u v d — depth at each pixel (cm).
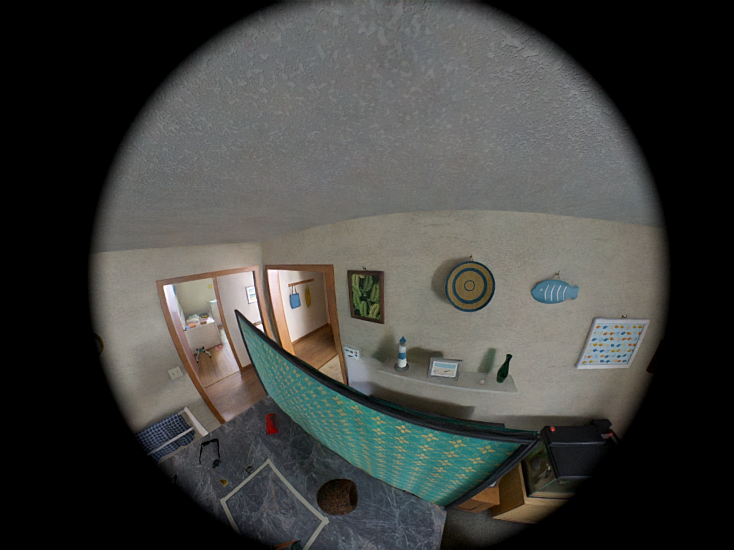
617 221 26.9
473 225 67.6
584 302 42.2
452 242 73.9
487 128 15.4
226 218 50.8
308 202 55.3
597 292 37.7
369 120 17.1
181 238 58.7
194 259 92.8
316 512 28.9
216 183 23.6
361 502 36.9
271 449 58.6
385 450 39.0
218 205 35.6
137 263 45.8
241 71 5.3
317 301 427.4
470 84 9.0
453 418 69.8
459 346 79.4
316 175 34.3
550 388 52.2
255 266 158.7
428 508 31.8
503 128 14.3
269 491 32.9
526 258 57.2
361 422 40.8
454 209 69.6
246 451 50.8
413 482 37.7
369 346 108.3
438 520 25.2
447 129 17.9
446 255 76.4
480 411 75.8
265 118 12.6
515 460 15.5
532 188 30.6
